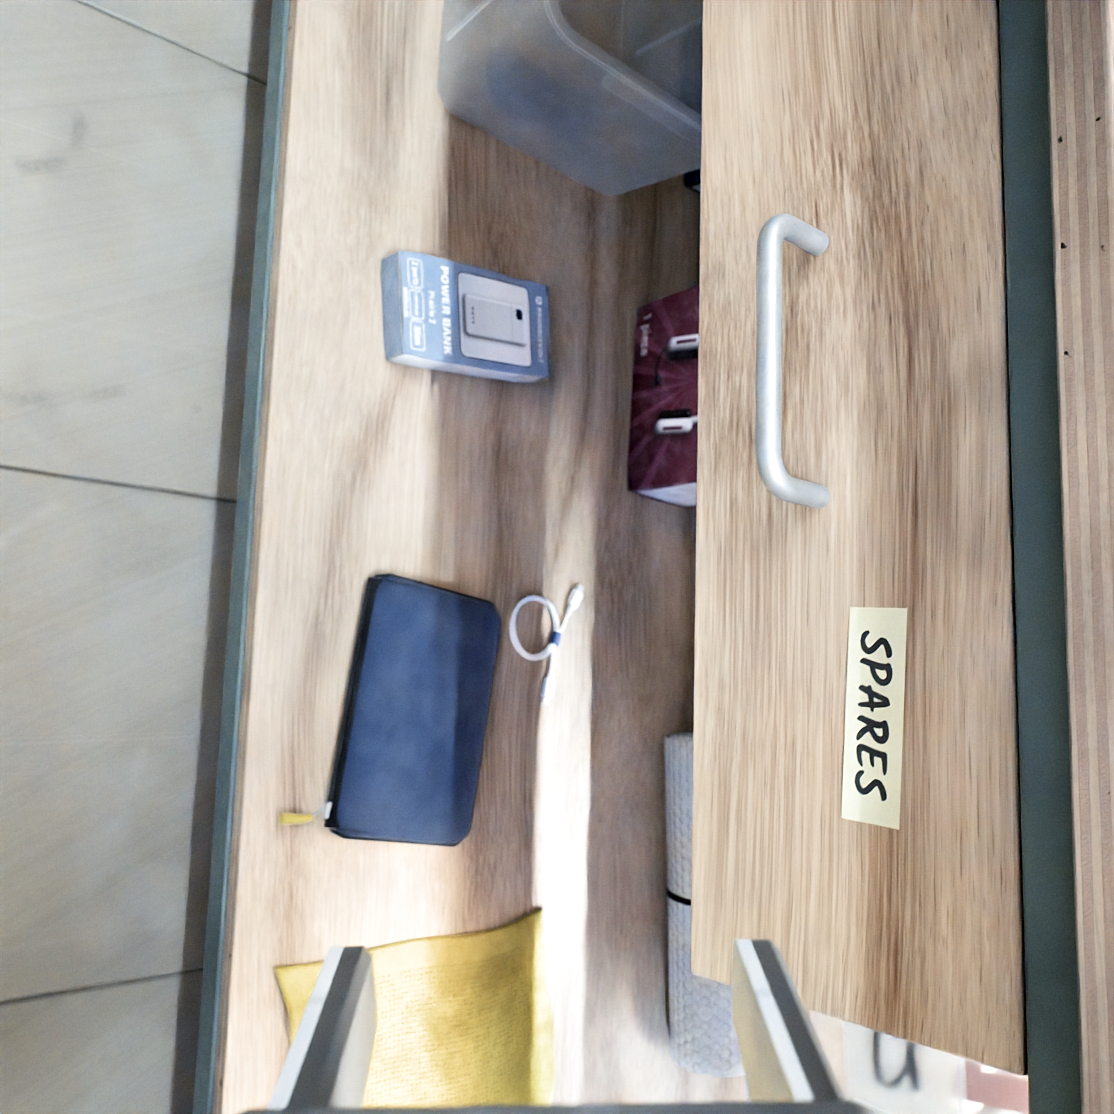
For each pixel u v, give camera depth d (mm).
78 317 819
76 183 826
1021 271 325
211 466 885
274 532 735
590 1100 899
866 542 359
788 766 374
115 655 819
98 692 808
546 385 927
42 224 806
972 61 349
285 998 710
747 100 424
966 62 350
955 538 335
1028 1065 298
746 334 411
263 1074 700
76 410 813
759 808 381
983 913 315
